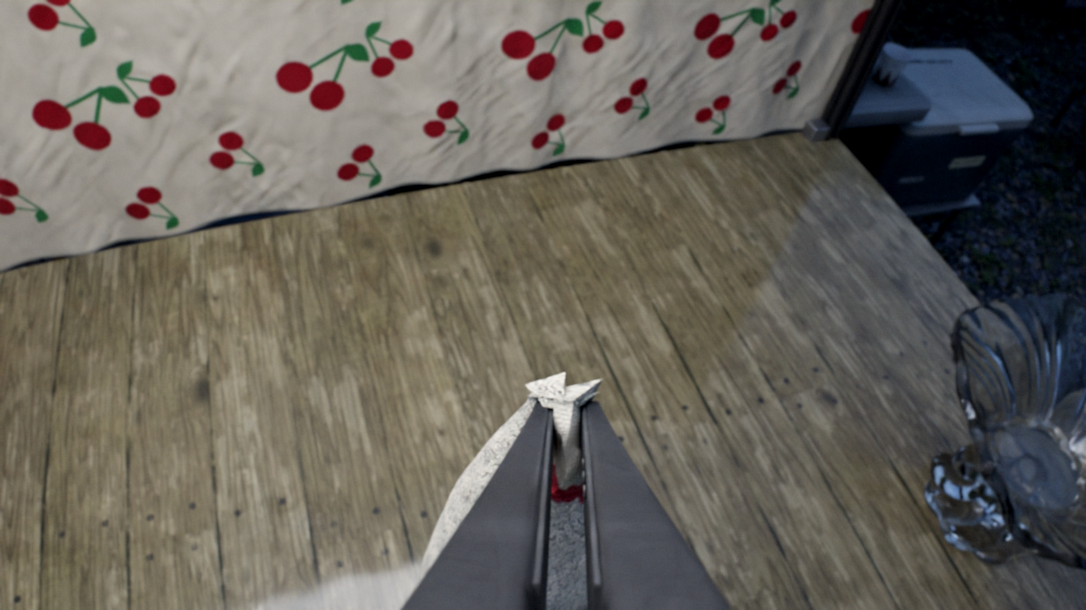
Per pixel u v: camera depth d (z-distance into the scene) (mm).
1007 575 625
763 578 610
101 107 642
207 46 645
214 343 714
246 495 614
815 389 748
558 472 175
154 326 719
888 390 755
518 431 192
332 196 845
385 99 776
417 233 840
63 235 741
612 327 776
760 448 695
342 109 757
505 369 728
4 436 619
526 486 124
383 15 691
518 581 92
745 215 917
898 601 603
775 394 739
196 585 558
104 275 756
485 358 735
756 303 819
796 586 607
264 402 676
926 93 1647
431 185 2134
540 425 160
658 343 768
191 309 738
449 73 769
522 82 815
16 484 591
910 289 860
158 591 550
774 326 799
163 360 694
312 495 621
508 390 712
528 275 814
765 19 854
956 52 1818
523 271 817
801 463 688
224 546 582
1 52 564
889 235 922
